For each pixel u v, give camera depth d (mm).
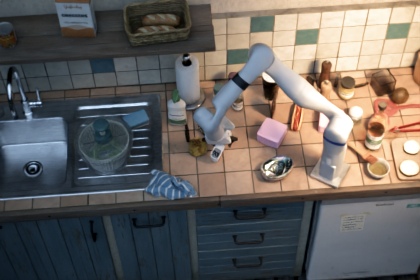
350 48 3553
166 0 3197
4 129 3577
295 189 3319
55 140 3660
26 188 3526
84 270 3795
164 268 3841
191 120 3529
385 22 3433
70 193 3317
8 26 3134
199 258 3783
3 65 3473
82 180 3362
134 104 3585
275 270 3949
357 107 3481
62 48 3169
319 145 3444
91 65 3518
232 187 3329
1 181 3548
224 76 3645
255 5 3332
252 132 3488
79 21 3128
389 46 3562
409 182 3333
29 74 3533
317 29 3437
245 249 3744
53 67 3507
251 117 3534
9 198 3307
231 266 3877
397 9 3374
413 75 3632
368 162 3337
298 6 3356
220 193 3313
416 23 3453
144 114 3511
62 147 3649
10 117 3548
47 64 3489
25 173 3569
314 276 3958
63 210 3275
